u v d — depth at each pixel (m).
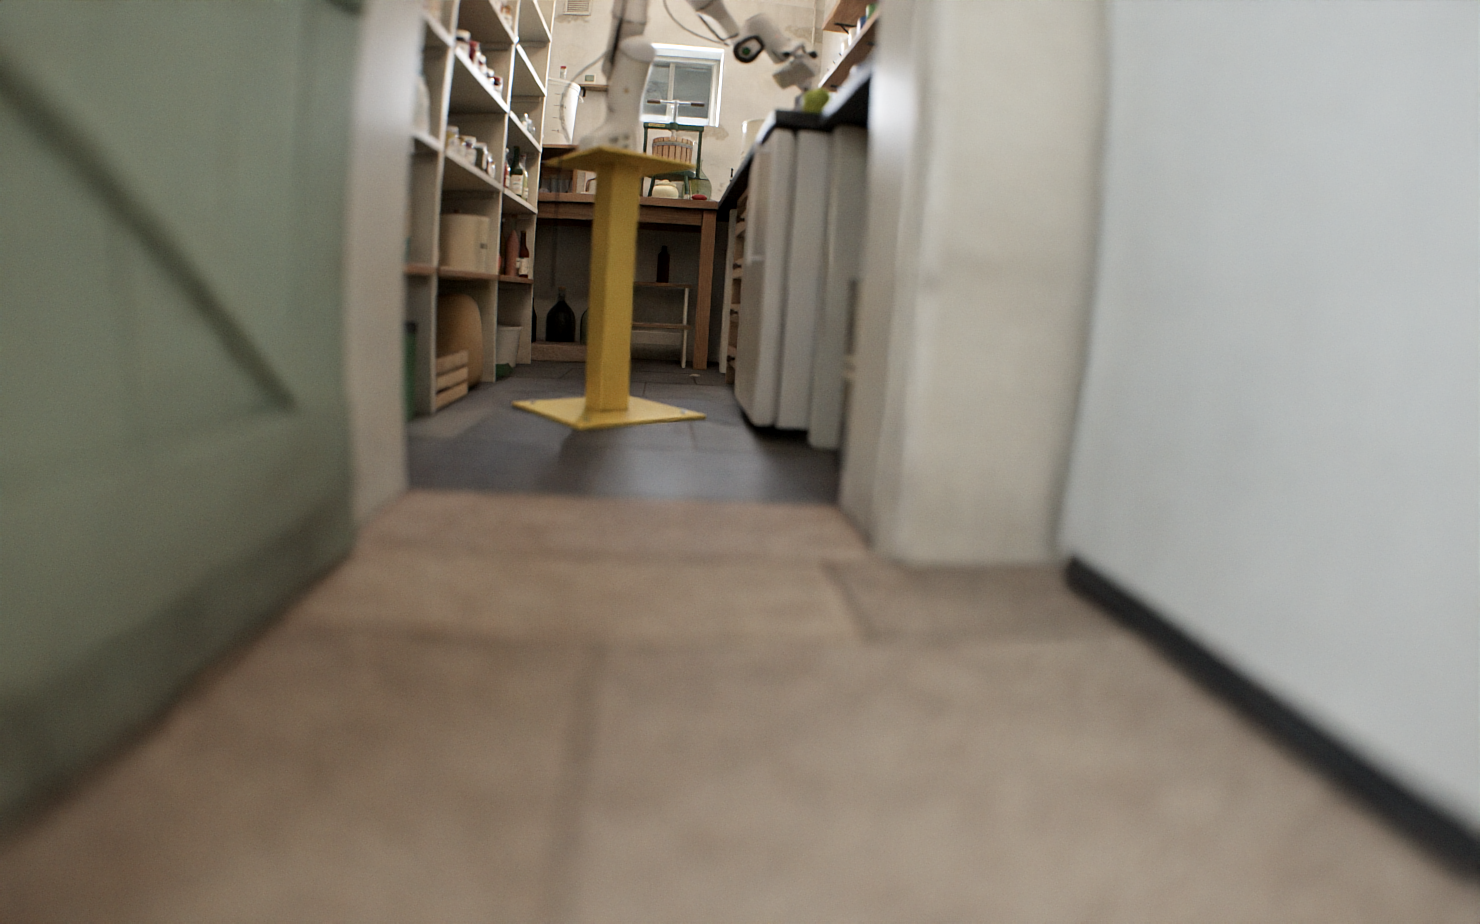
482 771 0.497
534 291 3.983
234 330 0.563
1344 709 0.470
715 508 1.245
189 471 0.499
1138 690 0.669
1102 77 0.896
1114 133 0.822
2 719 0.345
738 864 0.429
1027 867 0.425
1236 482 0.627
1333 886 0.384
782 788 0.514
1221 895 0.383
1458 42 0.395
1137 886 0.398
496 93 2.245
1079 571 0.929
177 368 0.499
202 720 0.487
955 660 0.737
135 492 0.432
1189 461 0.702
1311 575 0.521
